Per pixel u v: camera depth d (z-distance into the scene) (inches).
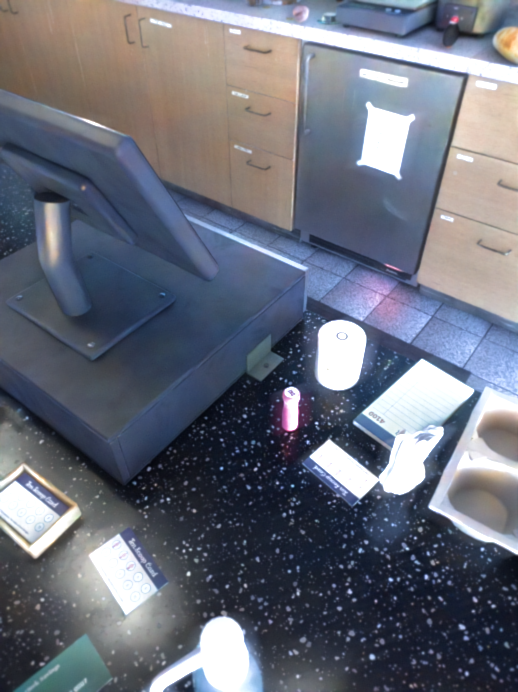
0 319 29.28
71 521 24.86
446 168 68.21
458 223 71.50
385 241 80.83
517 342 77.52
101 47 94.93
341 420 29.29
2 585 22.99
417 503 25.69
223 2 77.61
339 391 30.80
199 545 24.23
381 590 22.77
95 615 22.10
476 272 74.01
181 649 21.17
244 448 28.00
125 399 25.15
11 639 21.46
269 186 88.88
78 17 94.22
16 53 111.86
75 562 23.70
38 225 25.20
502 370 73.55
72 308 28.40
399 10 63.09
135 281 30.97
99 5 89.47
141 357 27.13
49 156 23.31
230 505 25.65
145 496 26.02
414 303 83.95
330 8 74.78
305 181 83.81
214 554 23.93
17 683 20.35
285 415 27.87
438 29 66.08
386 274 87.25
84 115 109.44
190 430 28.85
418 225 75.71
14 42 110.11
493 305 75.31
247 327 29.39
